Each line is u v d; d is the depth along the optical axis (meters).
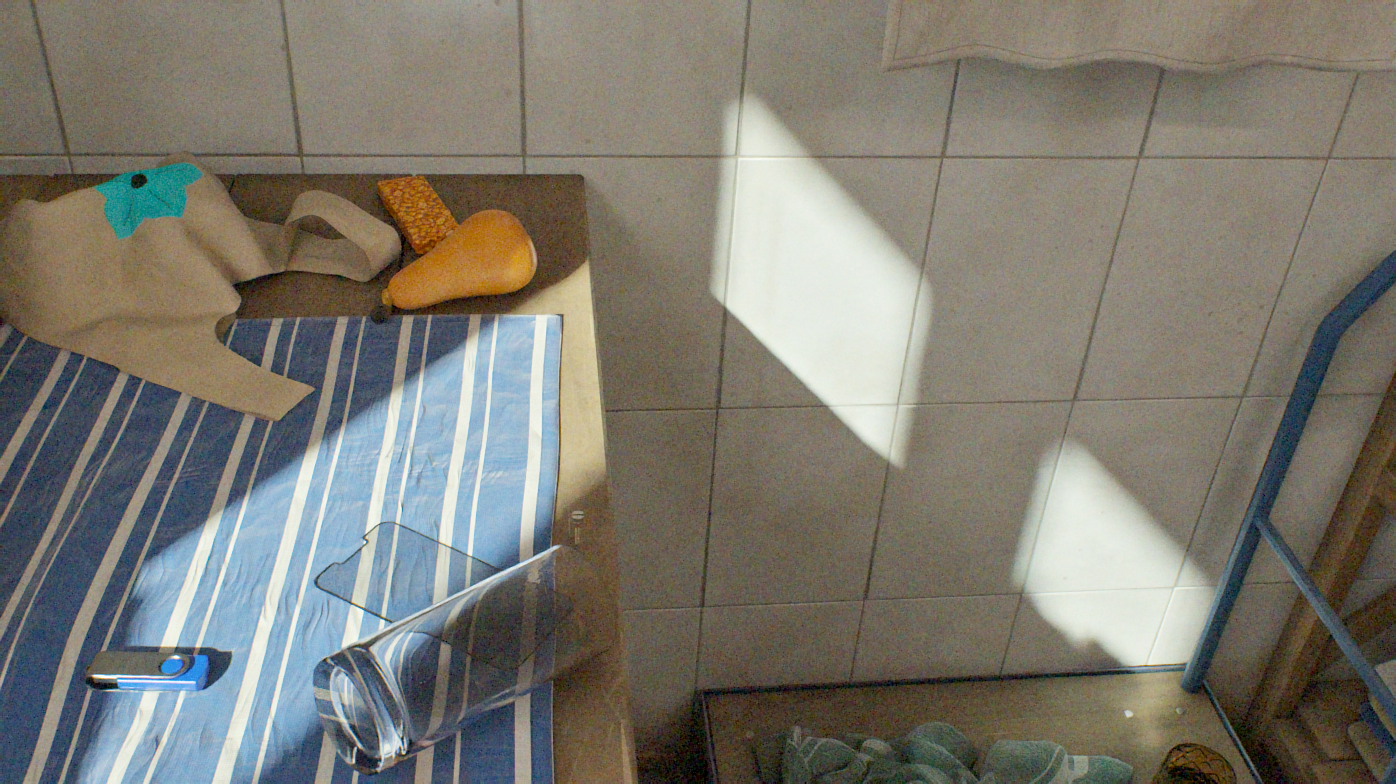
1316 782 1.676
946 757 1.521
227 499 0.827
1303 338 1.471
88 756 0.659
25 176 1.166
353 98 1.184
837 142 1.265
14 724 0.672
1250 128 1.310
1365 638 1.752
